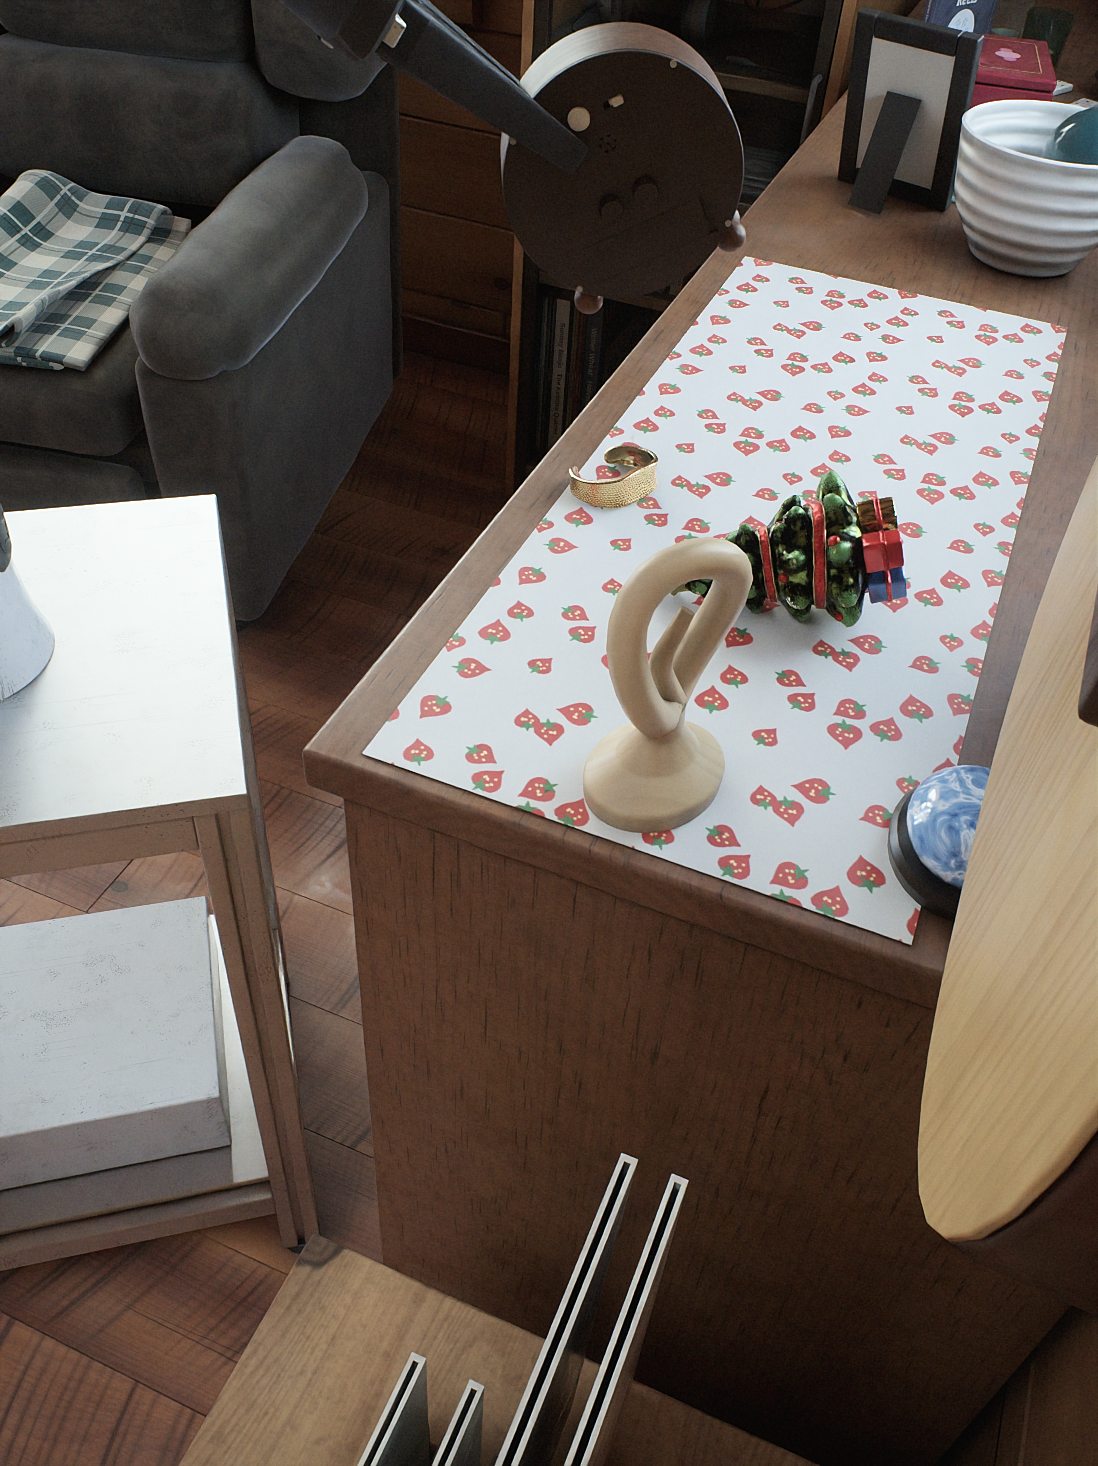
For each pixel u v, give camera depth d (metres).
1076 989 0.242
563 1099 0.808
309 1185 1.287
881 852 0.635
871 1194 0.738
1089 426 0.971
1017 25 1.832
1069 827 0.302
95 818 0.861
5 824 0.849
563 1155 0.855
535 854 0.642
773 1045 0.683
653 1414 0.753
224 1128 1.291
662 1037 0.720
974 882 0.411
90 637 0.994
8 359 1.809
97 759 0.898
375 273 2.354
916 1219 0.736
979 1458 0.863
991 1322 0.776
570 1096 0.802
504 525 0.828
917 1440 0.919
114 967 1.351
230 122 2.092
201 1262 1.375
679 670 0.622
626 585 0.555
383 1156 0.970
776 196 1.284
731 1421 1.032
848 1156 0.722
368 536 2.383
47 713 0.929
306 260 1.926
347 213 2.085
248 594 2.030
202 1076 1.262
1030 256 1.140
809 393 0.981
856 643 0.757
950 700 0.724
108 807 0.865
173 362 1.736
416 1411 0.602
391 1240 1.071
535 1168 0.884
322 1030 1.596
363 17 0.476
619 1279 0.944
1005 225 1.121
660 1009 0.703
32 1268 1.360
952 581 0.809
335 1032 1.595
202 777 0.891
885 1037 0.641
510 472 2.447
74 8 2.050
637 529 0.832
